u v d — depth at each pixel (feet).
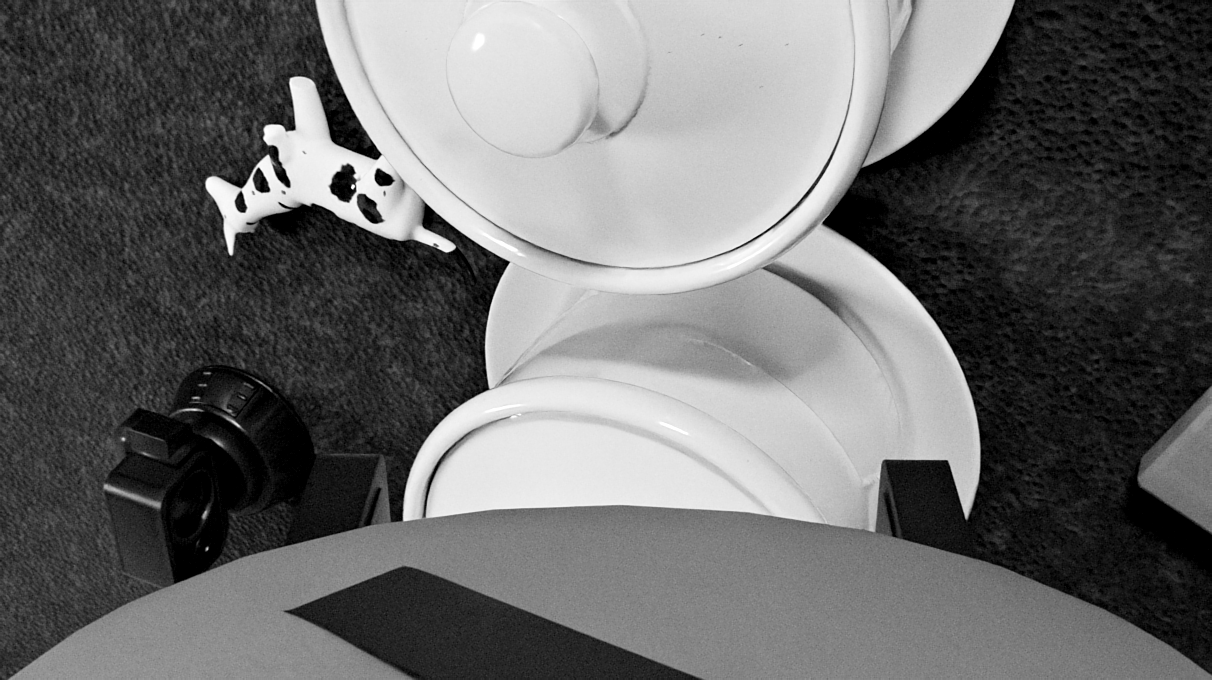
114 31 1.234
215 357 1.395
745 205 0.803
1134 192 0.981
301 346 1.346
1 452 1.605
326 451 1.407
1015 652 0.199
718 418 0.927
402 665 0.177
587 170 0.799
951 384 1.052
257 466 1.373
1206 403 1.011
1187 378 1.038
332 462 0.322
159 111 1.263
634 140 0.776
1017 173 1.006
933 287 1.073
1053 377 1.078
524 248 0.876
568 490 0.943
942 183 1.026
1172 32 0.917
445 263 1.231
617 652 0.170
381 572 0.208
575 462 0.938
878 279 1.028
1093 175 0.986
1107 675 0.201
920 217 1.045
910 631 0.196
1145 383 1.052
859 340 1.063
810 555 0.211
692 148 0.774
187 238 1.328
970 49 0.921
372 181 1.148
